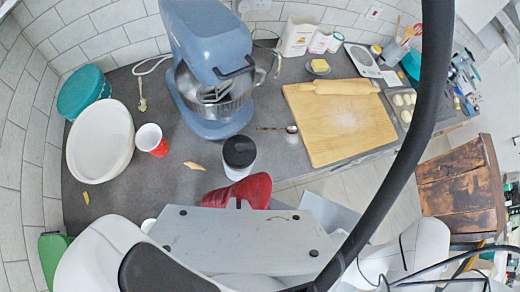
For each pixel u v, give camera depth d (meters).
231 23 0.288
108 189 0.487
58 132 0.466
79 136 0.434
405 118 0.712
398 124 0.722
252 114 0.593
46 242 0.243
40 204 0.320
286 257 0.100
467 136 1.691
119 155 0.512
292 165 0.593
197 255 0.094
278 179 0.574
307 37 0.627
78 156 0.426
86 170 0.435
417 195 1.673
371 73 0.761
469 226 0.783
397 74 0.840
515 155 0.830
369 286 0.307
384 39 0.825
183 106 0.562
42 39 0.269
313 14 0.637
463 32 0.642
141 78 0.612
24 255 0.187
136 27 0.478
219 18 0.290
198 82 0.542
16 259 0.151
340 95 0.684
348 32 0.764
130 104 0.577
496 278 0.364
